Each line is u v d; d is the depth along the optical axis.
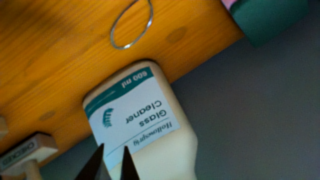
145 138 0.314
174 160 0.307
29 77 0.295
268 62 0.405
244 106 0.402
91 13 0.264
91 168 0.166
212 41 0.383
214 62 0.429
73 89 0.341
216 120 0.410
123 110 0.330
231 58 0.422
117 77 0.343
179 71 0.408
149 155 0.310
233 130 0.399
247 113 0.398
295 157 0.368
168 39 0.341
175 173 0.307
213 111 0.414
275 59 0.402
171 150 0.307
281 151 0.375
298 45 0.397
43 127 0.377
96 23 0.276
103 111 0.339
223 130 0.403
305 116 0.375
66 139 0.427
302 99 0.380
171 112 0.320
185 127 0.318
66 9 0.250
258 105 0.396
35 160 0.380
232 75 0.417
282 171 0.369
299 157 0.367
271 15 0.323
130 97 0.331
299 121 0.376
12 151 0.377
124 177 0.165
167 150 0.307
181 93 0.435
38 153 0.373
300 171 0.363
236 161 0.389
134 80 0.335
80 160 0.463
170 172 0.308
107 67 0.335
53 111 0.359
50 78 0.310
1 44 0.250
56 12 0.248
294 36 0.401
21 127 0.357
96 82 0.349
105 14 0.272
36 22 0.248
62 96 0.342
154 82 0.333
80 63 0.311
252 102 0.399
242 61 0.416
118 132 0.326
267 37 0.359
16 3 0.226
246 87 0.407
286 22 0.349
